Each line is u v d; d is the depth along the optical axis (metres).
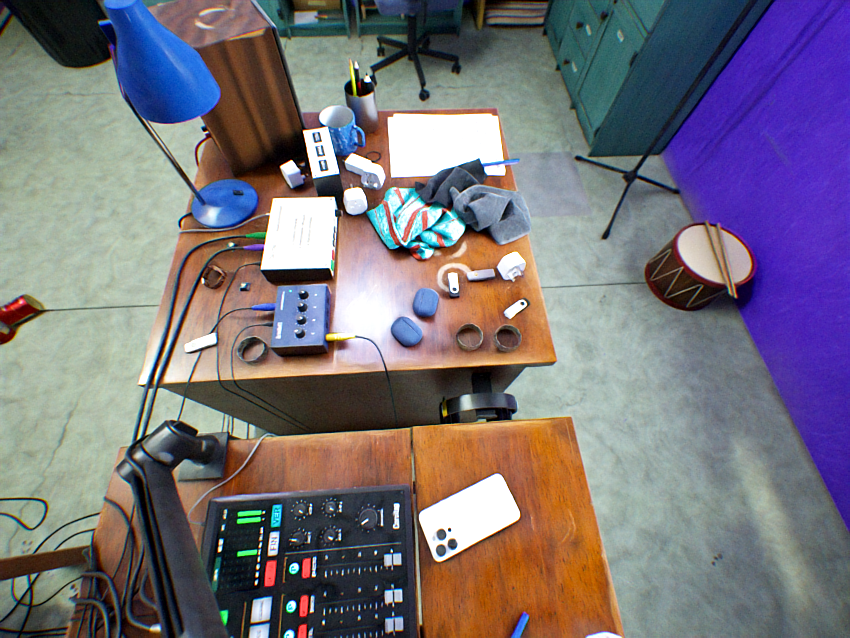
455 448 0.608
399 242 0.739
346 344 0.685
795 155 1.336
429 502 0.572
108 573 0.524
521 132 2.067
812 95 1.273
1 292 1.552
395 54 2.156
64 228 1.705
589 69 1.906
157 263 1.632
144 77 0.530
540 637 0.503
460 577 0.531
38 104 2.081
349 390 0.815
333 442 0.608
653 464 1.308
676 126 1.848
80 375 1.404
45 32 2.041
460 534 0.546
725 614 1.123
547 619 0.511
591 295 1.609
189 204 0.824
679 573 1.166
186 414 1.349
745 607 1.131
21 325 1.488
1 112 2.045
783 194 1.385
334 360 0.670
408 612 0.486
